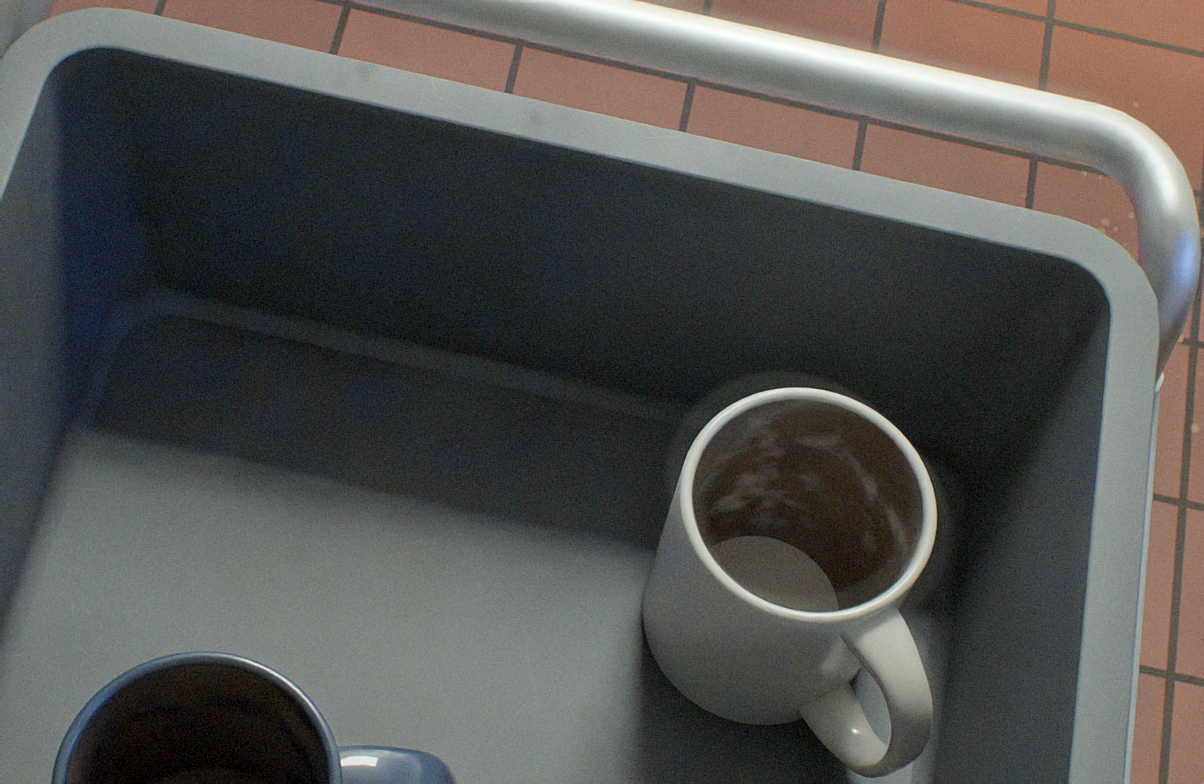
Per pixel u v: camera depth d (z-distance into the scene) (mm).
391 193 765
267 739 716
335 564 795
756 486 793
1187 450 1856
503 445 824
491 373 835
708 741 782
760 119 1953
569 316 805
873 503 767
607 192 746
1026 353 775
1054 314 755
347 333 833
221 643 777
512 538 808
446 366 835
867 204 735
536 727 777
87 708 660
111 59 732
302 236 792
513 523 811
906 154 1955
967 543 817
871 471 756
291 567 793
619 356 819
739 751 782
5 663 764
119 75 738
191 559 790
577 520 814
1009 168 1962
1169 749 1734
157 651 773
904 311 771
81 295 793
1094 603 680
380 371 832
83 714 659
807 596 804
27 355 747
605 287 787
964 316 768
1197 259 809
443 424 825
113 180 779
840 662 741
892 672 706
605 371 828
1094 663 671
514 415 830
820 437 757
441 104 732
